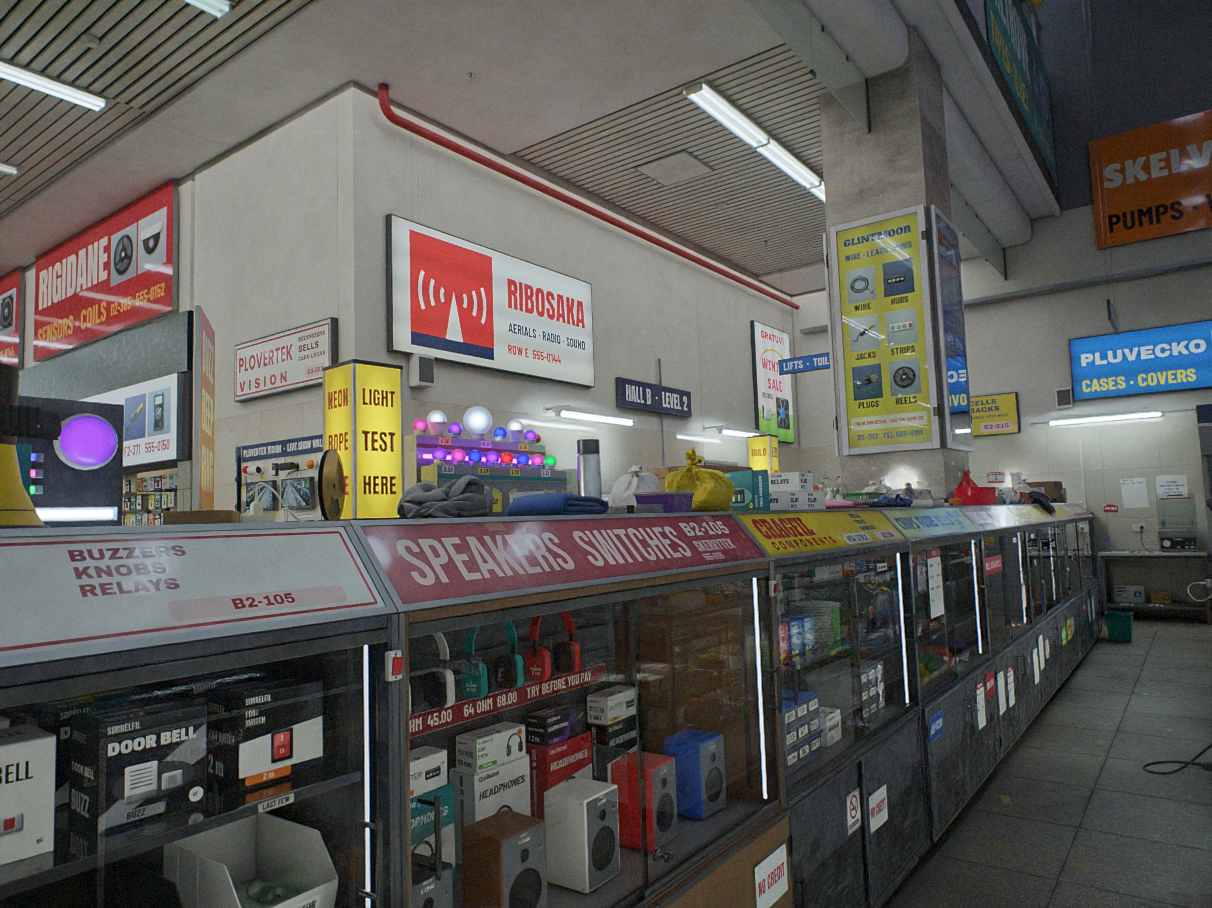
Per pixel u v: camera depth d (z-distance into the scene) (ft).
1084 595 24.069
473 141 23.845
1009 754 14.902
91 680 2.886
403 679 3.975
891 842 9.408
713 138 24.623
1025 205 33.633
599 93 21.493
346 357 20.087
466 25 18.372
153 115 22.017
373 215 20.686
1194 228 31.651
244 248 23.243
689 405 32.362
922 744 10.554
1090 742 15.482
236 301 23.372
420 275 21.537
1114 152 33.388
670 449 31.331
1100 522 33.272
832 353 21.935
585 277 27.765
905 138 20.859
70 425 5.327
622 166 26.370
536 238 25.823
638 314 30.249
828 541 8.754
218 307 23.973
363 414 6.960
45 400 5.312
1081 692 19.610
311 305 21.100
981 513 15.451
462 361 22.529
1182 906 9.112
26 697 2.726
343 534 4.157
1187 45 32.253
